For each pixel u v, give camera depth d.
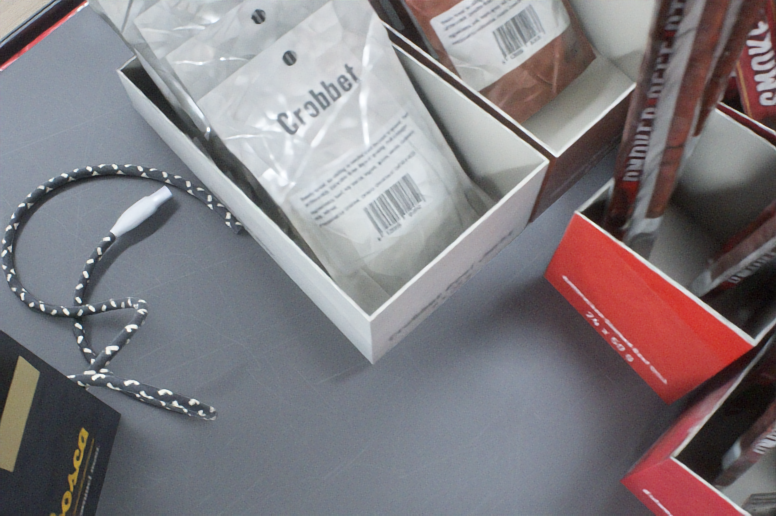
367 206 0.543
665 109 0.378
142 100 0.578
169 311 0.583
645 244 0.501
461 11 0.565
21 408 0.408
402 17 0.581
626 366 0.574
